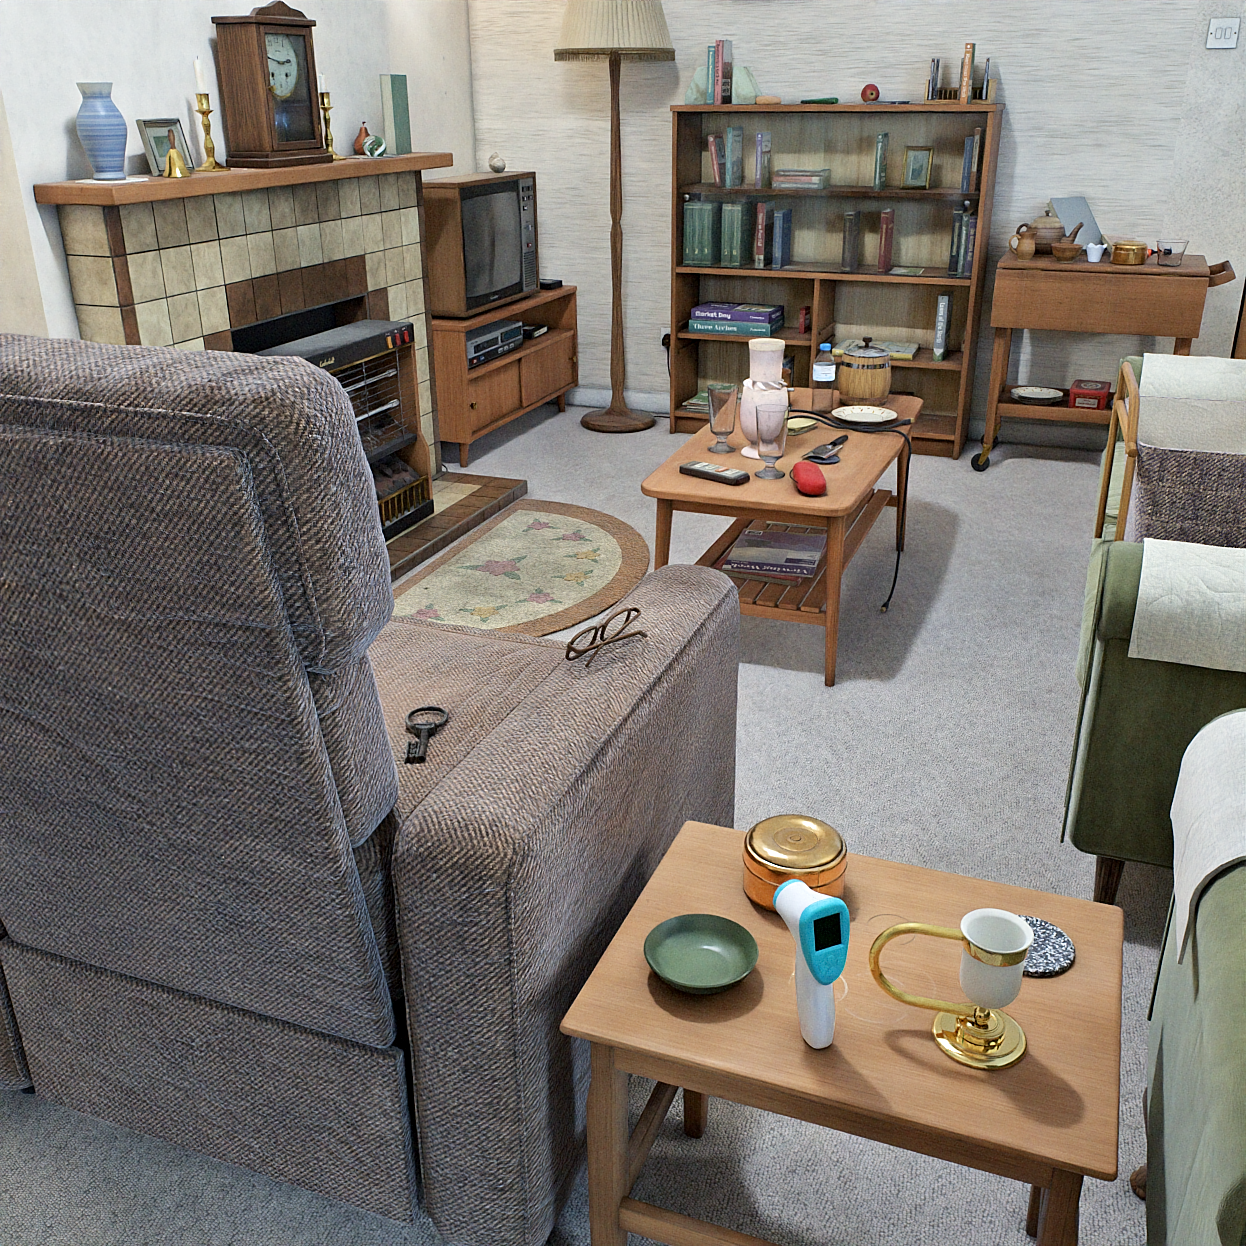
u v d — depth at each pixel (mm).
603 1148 1182
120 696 1108
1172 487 1868
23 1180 1497
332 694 1073
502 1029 1181
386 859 1198
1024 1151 983
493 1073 1202
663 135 4590
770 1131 1559
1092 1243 1406
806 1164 1511
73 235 2641
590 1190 1212
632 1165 1276
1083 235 4072
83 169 2686
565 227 4863
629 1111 1591
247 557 955
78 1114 1593
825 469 2745
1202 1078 980
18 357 1011
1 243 2613
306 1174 1393
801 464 2643
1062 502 3899
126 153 2794
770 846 1261
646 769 1402
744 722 2563
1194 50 3893
